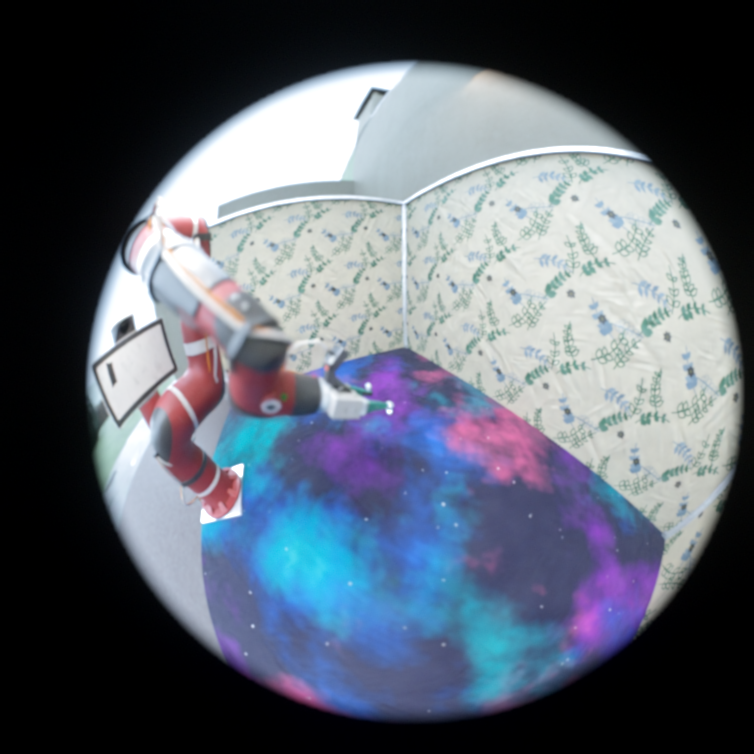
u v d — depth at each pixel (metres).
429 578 0.261
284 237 0.584
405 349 1.327
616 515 0.256
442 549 0.319
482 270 0.621
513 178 0.291
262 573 0.192
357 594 0.218
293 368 0.988
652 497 0.180
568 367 0.466
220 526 0.241
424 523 0.377
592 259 0.265
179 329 1.634
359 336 1.146
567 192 0.193
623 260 0.182
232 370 0.147
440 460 0.542
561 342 0.464
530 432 0.621
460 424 0.676
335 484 0.458
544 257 0.394
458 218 0.580
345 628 0.141
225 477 0.335
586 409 0.436
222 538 0.214
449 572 0.270
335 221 0.681
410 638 0.136
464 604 0.201
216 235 0.320
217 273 0.100
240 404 0.196
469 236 0.589
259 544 0.255
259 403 0.215
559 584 0.177
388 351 1.297
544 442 0.572
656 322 0.162
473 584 0.239
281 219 0.511
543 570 0.225
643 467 0.239
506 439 0.602
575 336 0.414
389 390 0.870
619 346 0.292
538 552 0.269
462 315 0.812
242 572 0.166
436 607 0.201
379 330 1.204
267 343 0.160
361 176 1.346
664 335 0.148
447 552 0.312
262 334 0.148
